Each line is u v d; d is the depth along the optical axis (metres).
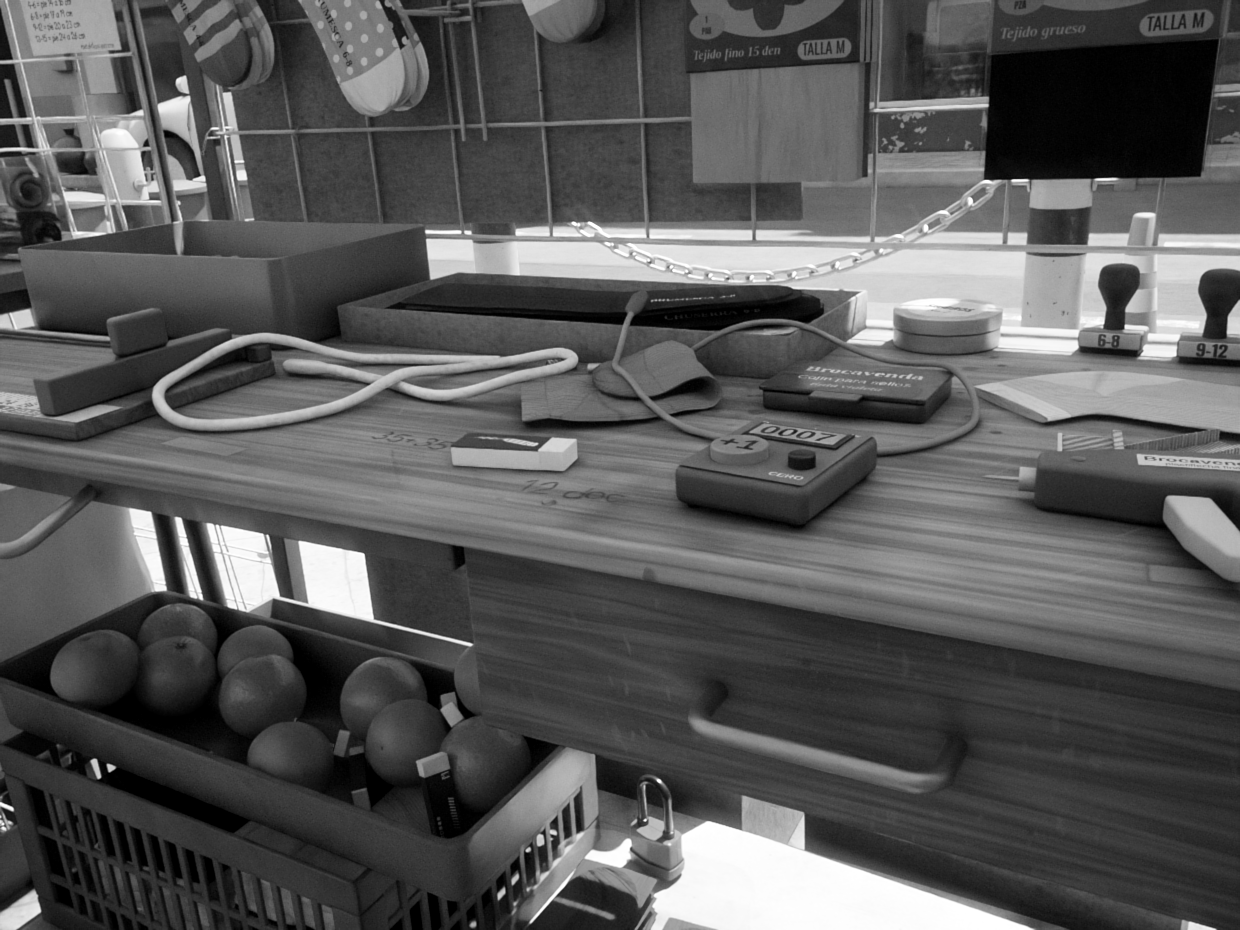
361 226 1.078
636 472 0.584
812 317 0.825
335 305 0.939
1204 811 0.431
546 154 0.991
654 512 0.529
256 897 0.901
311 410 0.706
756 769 0.530
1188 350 0.718
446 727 0.915
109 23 1.232
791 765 0.519
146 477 0.648
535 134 0.996
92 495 0.705
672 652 0.531
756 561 0.470
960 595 0.431
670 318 0.830
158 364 0.763
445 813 0.852
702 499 0.521
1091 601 0.421
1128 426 0.611
